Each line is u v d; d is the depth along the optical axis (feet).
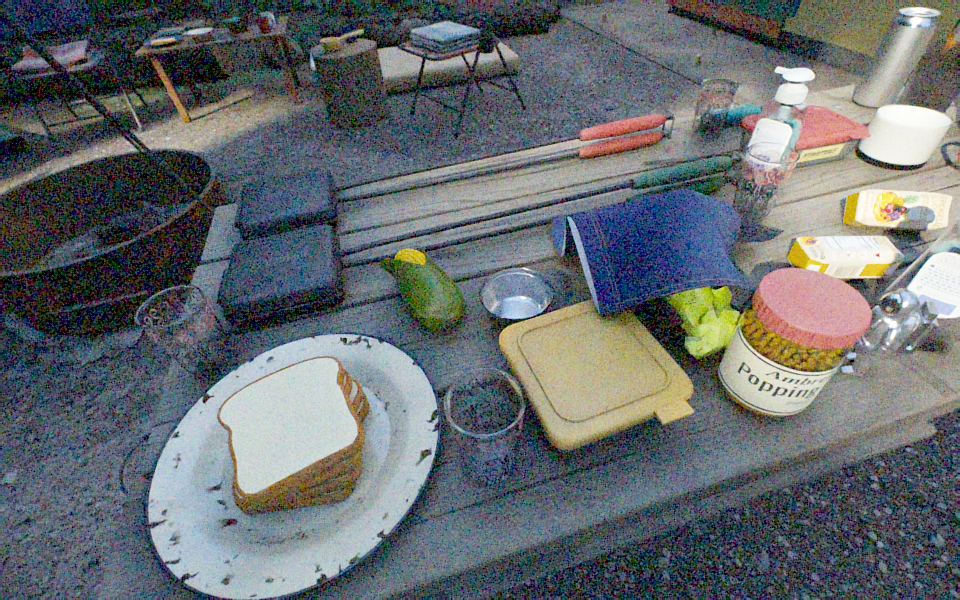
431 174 2.582
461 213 2.265
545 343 1.384
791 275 1.216
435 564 1.115
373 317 1.762
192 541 1.140
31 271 4.600
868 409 1.348
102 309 4.993
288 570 1.076
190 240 5.460
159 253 5.183
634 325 1.415
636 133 2.807
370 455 1.330
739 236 1.813
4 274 4.590
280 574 1.070
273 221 2.088
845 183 2.250
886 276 1.708
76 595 3.297
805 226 2.015
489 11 7.662
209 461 1.327
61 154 9.195
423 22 13.206
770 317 1.137
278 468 1.133
